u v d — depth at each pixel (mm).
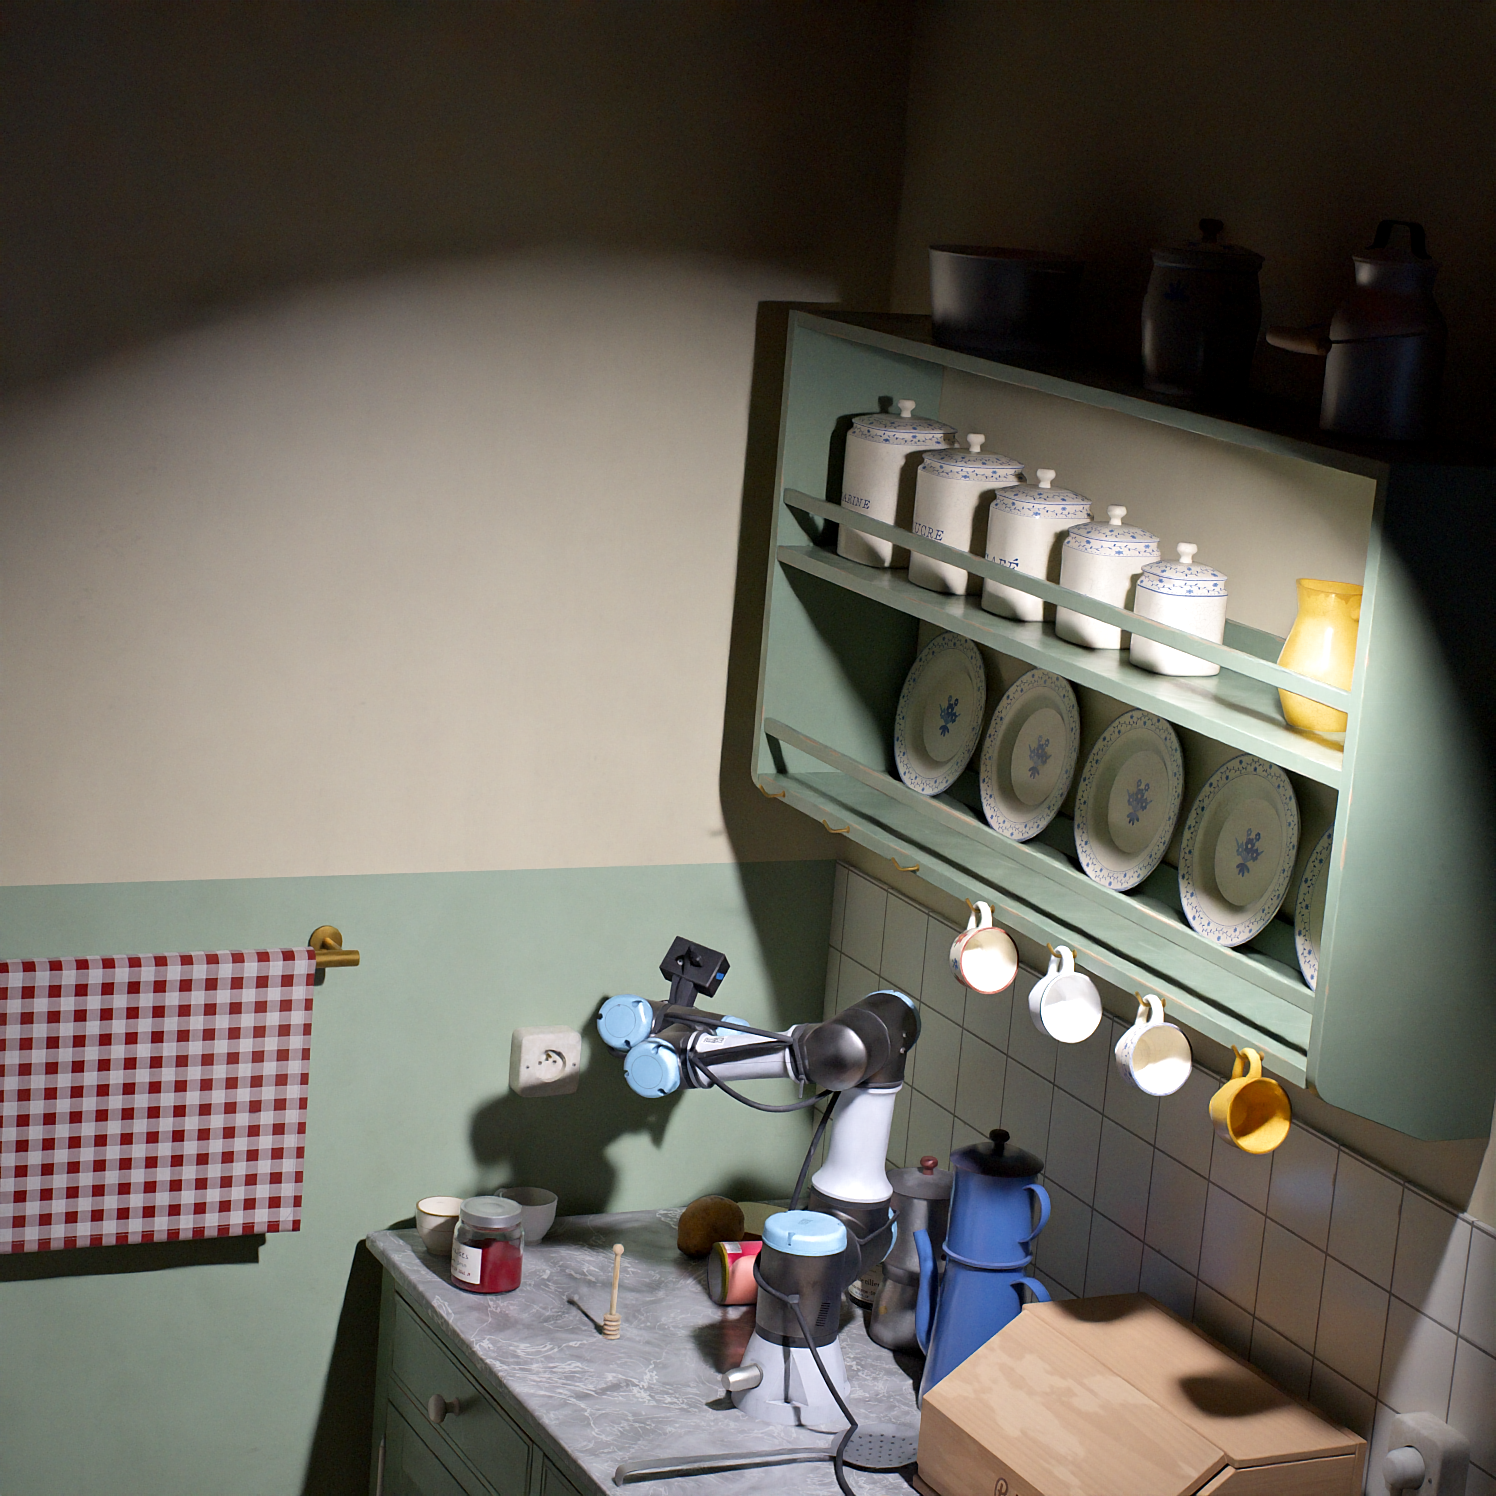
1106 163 3760
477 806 4136
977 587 3808
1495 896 3113
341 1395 4235
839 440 4063
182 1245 4102
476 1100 4223
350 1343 4224
